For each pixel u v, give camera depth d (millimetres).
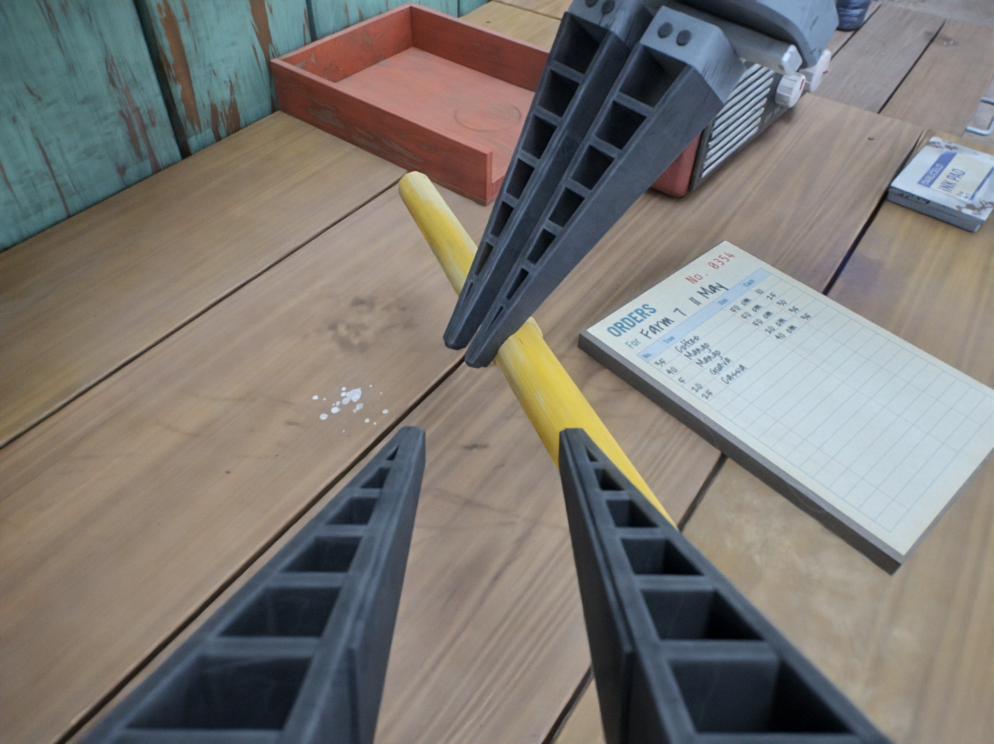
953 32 1609
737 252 520
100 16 519
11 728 306
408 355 460
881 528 368
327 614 92
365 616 85
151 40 568
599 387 445
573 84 247
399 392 438
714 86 225
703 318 471
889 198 588
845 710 68
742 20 214
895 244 551
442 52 735
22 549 362
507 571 360
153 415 422
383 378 446
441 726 310
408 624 341
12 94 494
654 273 521
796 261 534
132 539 367
